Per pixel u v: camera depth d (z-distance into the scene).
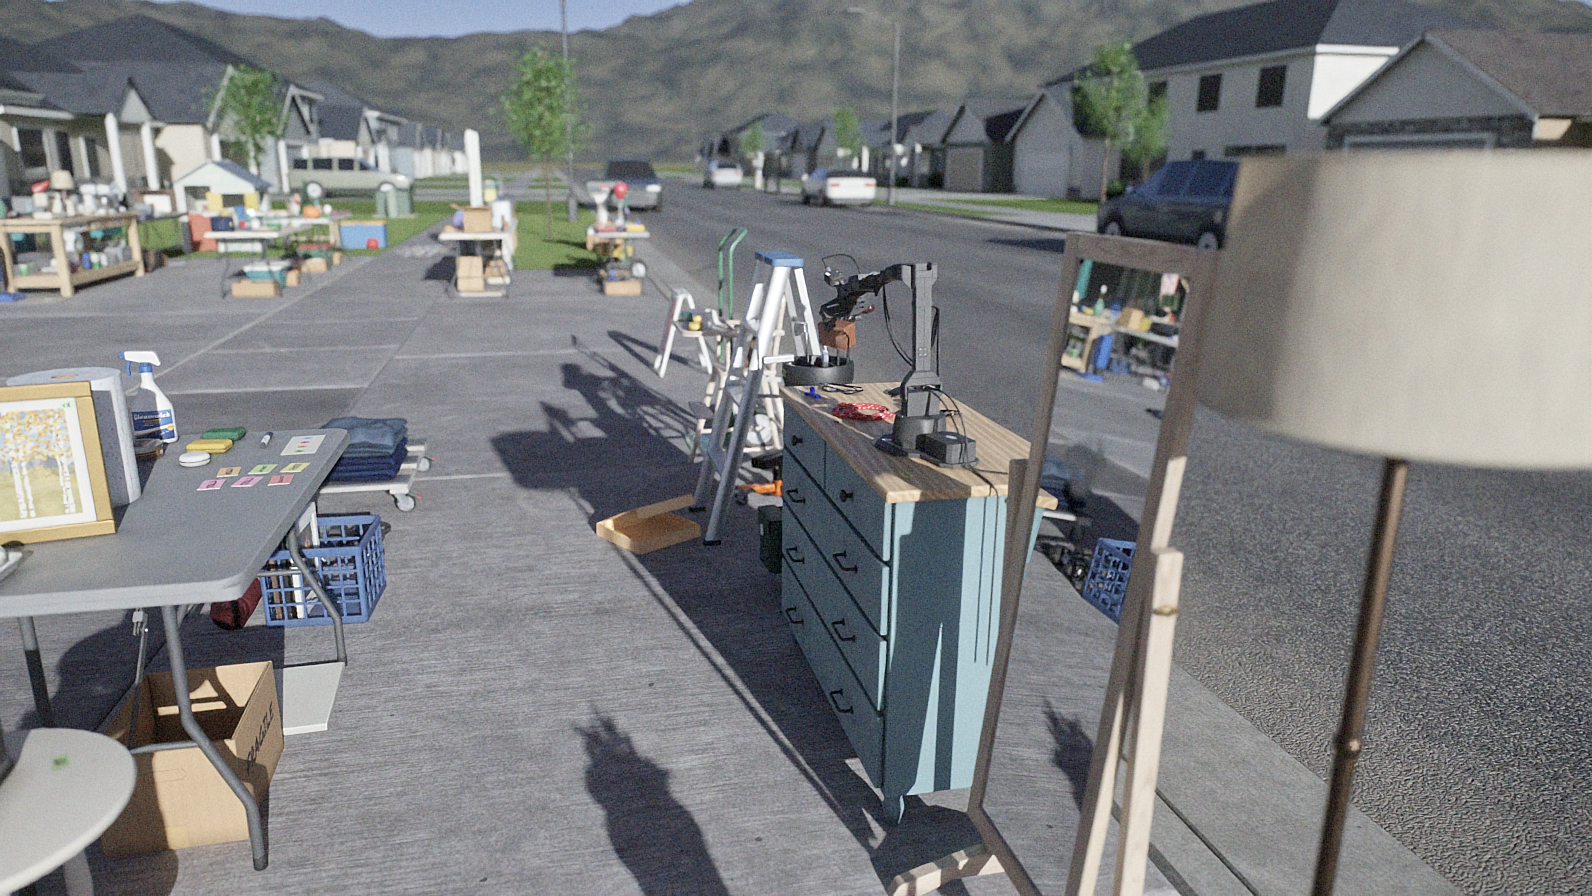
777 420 5.608
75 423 2.158
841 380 3.531
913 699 2.336
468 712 2.941
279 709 2.906
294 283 12.900
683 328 4.929
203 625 3.477
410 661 3.238
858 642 2.475
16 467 2.133
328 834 2.404
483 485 5.003
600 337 9.260
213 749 2.190
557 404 6.687
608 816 2.478
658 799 2.545
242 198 18.186
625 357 8.319
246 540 2.201
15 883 1.402
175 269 14.697
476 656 3.274
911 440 2.461
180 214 15.238
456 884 2.241
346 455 4.452
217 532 2.247
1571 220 0.848
